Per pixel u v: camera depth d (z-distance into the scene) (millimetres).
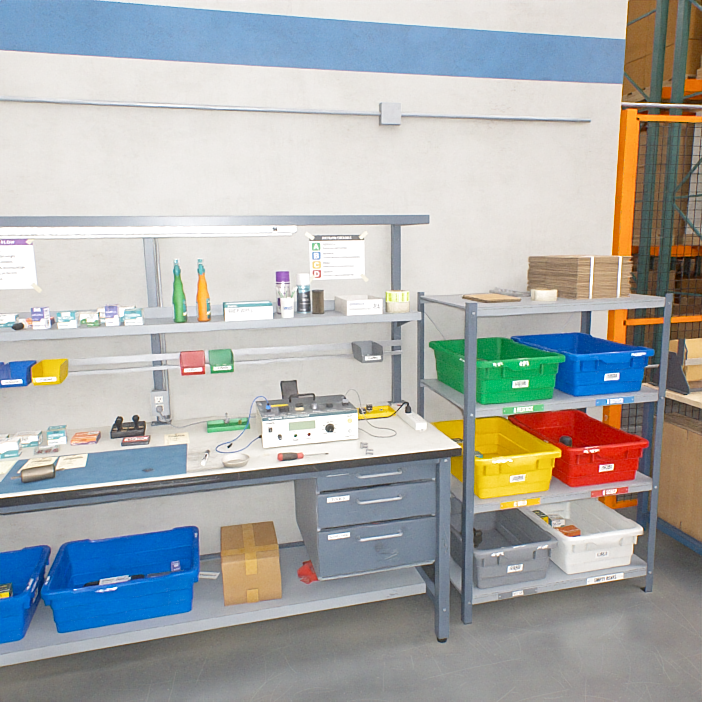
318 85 2854
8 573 2711
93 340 2788
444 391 2928
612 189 3327
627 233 3395
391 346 3125
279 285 2793
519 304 2620
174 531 2875
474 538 3198
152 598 2510
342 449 2462
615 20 3172
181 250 2819
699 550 3168
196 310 2813
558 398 2767
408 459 2417
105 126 2659
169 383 2903
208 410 2971
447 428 3245
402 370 3192
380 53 2900
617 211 3390
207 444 2553
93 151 2663
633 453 2896
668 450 3386
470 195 3129
